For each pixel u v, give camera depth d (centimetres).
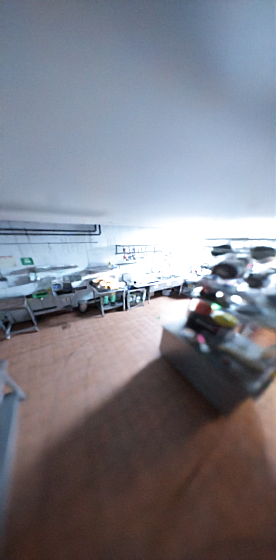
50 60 19.0
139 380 196.4
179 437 141.1
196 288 440.2
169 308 392.4
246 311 153.2
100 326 312.4
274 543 92.7
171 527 97.5
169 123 29.4
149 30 16.0
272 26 15.9
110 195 82.7
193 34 16.6
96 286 341.2
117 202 100.1
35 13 15.0
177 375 204.0
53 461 125.5
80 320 333.9
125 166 47.9
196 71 20.0
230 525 98.3
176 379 198.2
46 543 92.1
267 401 172.7
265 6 14.5
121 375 203.2
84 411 161.4
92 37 16.7
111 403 169.2
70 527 97.2
